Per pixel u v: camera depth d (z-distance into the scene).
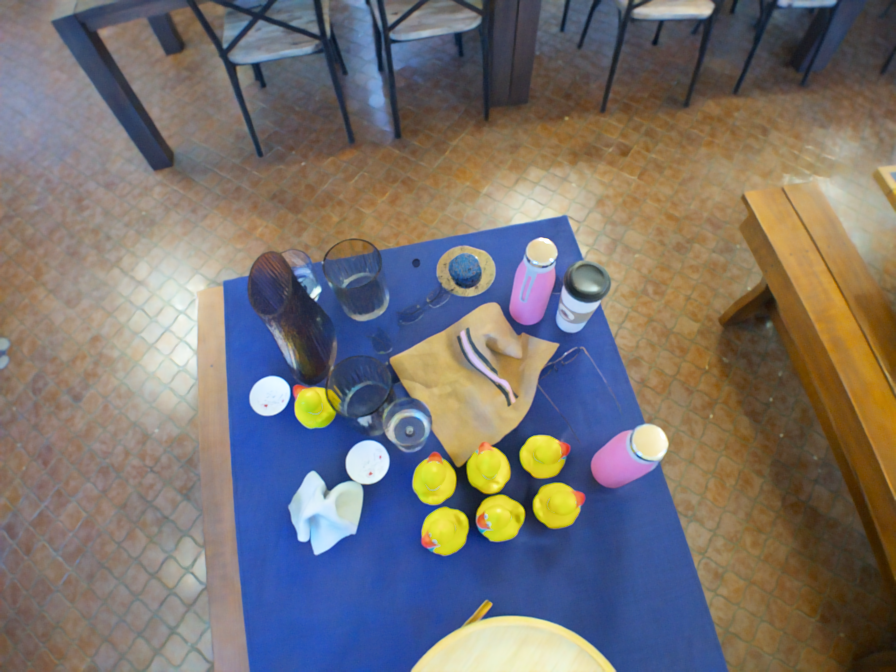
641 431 0.734
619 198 2.099
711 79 2.395
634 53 2.468
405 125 2.278
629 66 2.430
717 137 2.238
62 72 2.524
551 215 2.068
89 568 1.539
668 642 0.810
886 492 1.196
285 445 0.954
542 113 2.297
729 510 1.598
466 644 0.691
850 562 1.516
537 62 2.439
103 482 1.653
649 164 2.172
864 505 1.428
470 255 1.084
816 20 2.209
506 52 2.059
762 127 2.267
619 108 2.309
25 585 1.510
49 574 1.527
